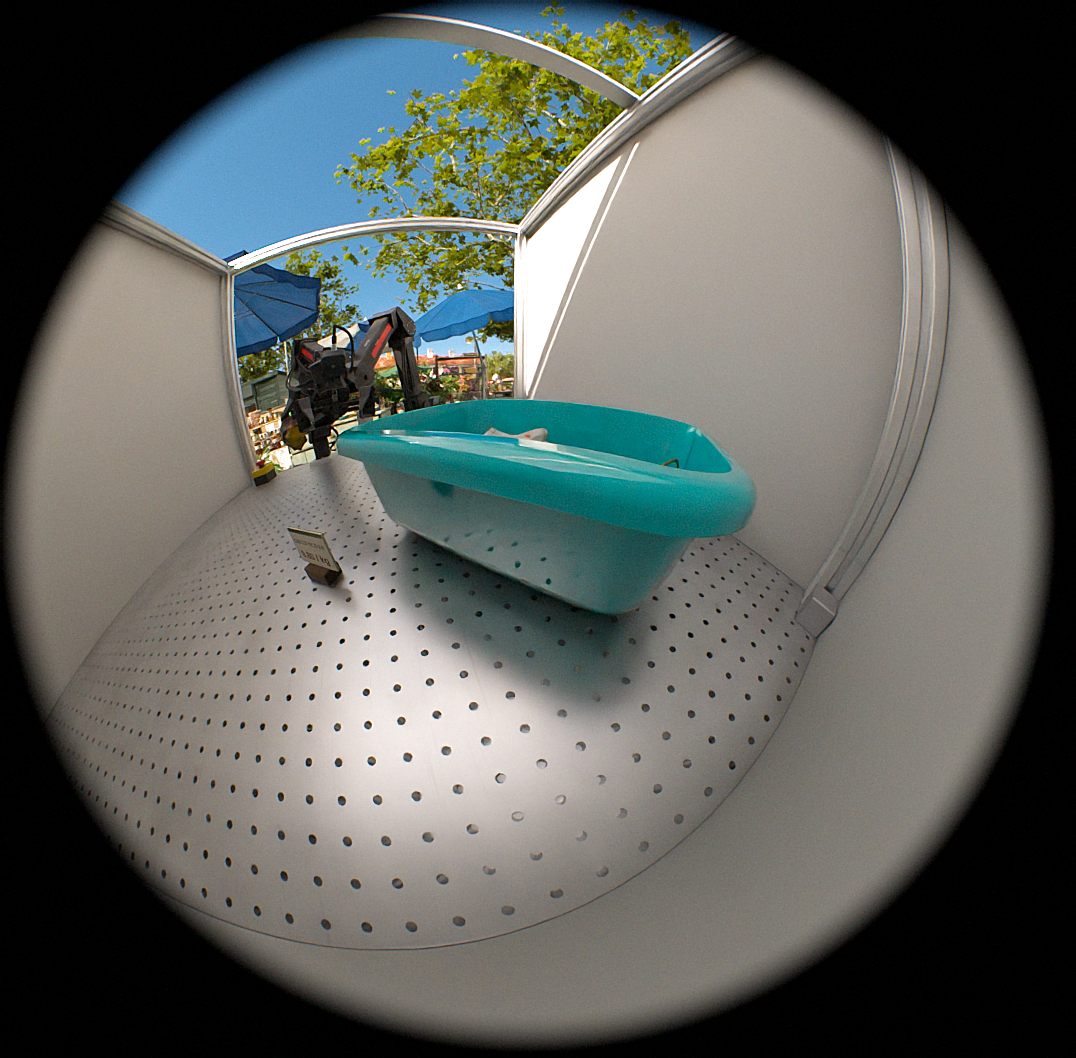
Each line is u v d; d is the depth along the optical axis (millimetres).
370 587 212
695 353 266
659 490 77
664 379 340
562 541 140
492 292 1848
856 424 92
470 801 74
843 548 115
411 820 58
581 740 108
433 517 204
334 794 56
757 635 150
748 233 89
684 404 321
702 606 191
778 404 179
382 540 281
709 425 291
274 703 89
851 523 105
